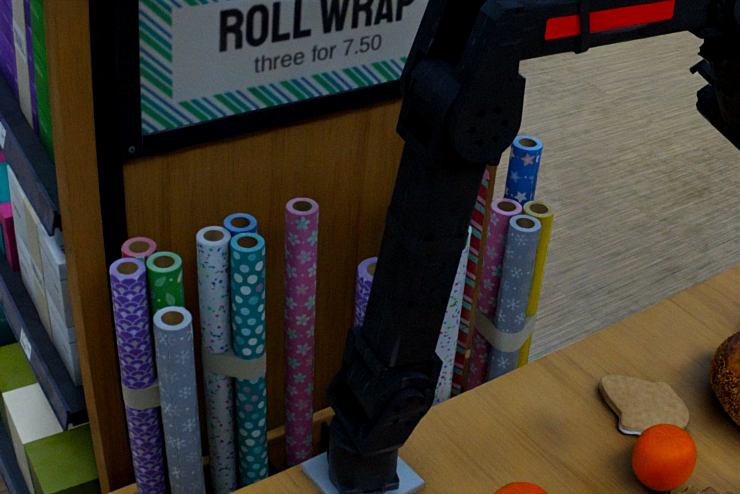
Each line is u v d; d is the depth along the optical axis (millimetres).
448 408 970
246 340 1078
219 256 1034
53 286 1177
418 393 804
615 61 3786
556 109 3338
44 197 1065
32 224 1202
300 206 1134
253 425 1138
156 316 908
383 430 795
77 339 1123
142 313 977
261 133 1160
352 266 1359
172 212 1117
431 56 736
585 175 2972
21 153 1134
